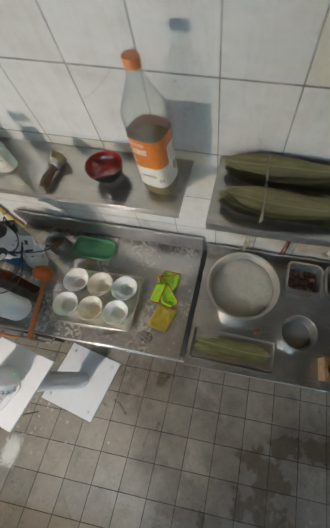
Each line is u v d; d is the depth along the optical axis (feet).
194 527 4.841
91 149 2.591
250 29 1.509
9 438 5.477
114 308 3.664
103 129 2.369
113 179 2.296
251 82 1.771
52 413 5.657
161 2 1.471
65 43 1.761
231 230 2.112
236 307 3.558
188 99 1.963
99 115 2.239
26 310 3.655
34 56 1.879
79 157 2.548
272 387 5.800
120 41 1.689
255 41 1.557
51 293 3.839
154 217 3.603
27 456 5.341
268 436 5.417
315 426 5.477
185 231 3.802
